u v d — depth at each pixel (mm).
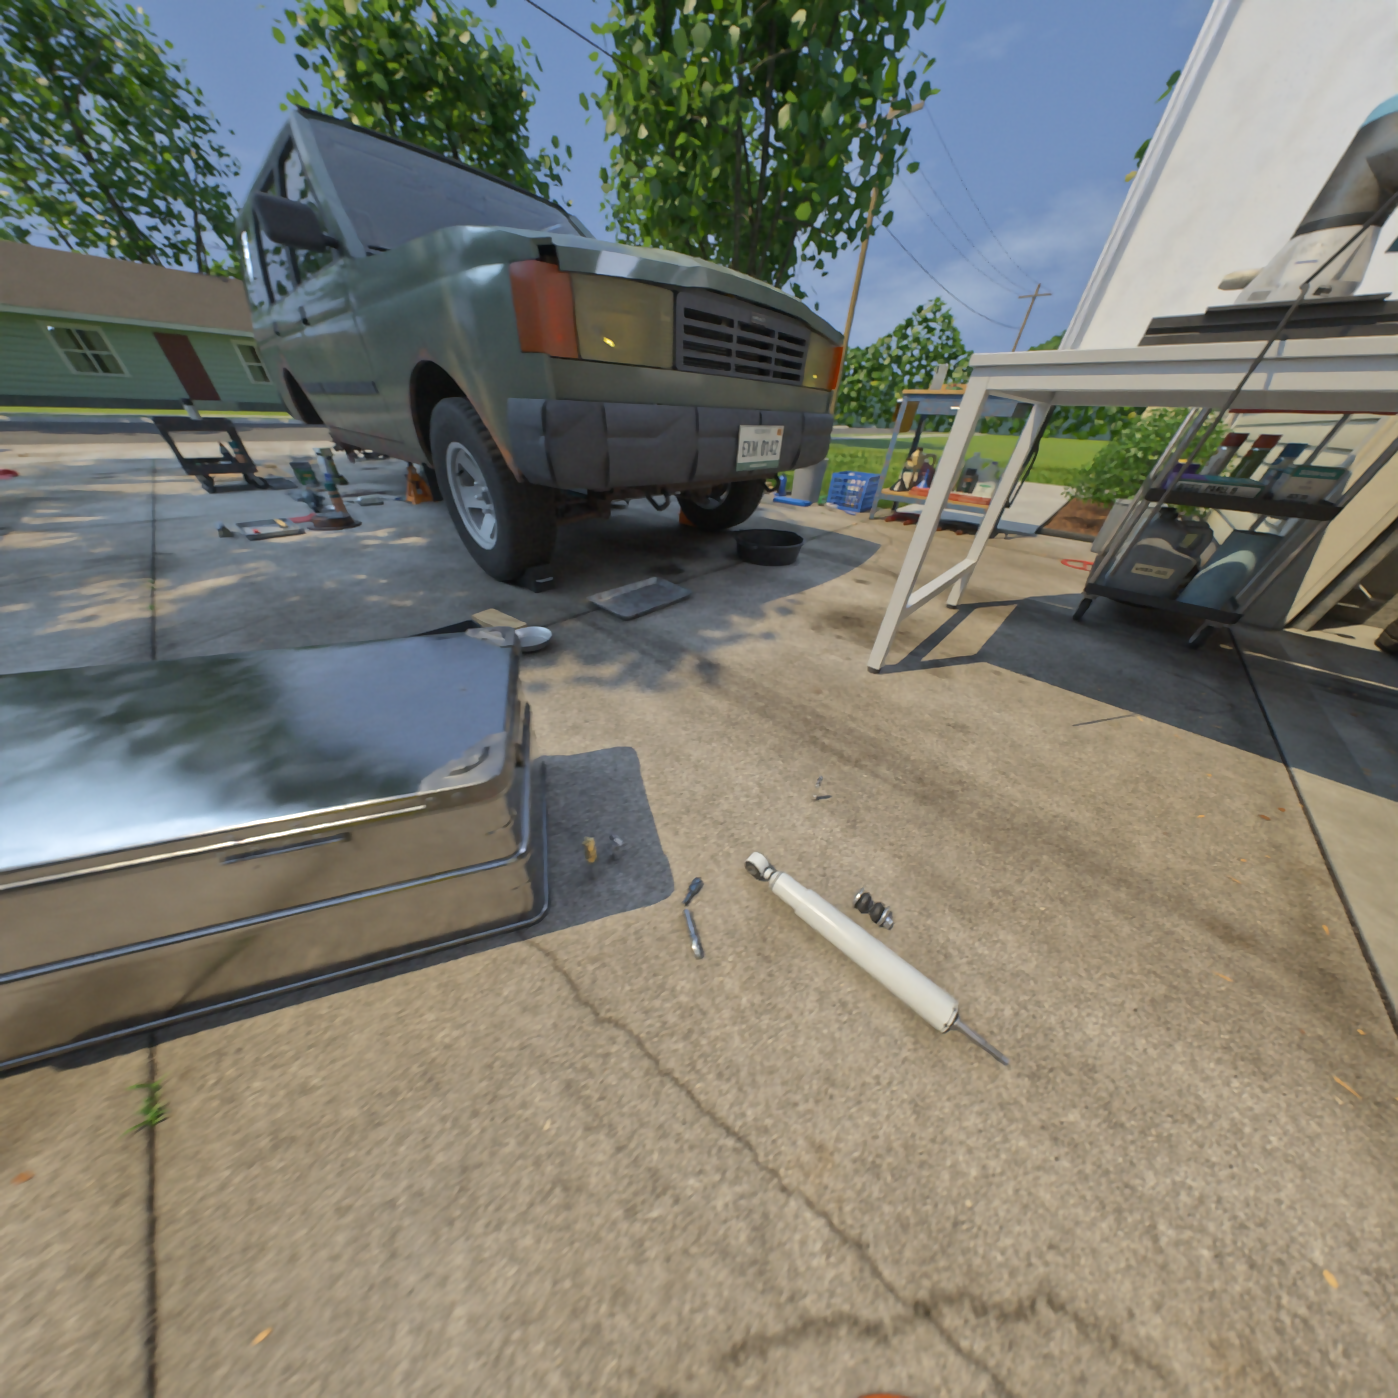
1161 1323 380
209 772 438
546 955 616
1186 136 1038
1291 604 1701
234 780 430
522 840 561
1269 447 1602
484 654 662
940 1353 364
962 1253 409
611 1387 346
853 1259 403
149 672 587
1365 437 1505
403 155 1995
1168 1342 373
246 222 2613
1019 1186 446
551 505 1622
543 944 628
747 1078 510
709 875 731
